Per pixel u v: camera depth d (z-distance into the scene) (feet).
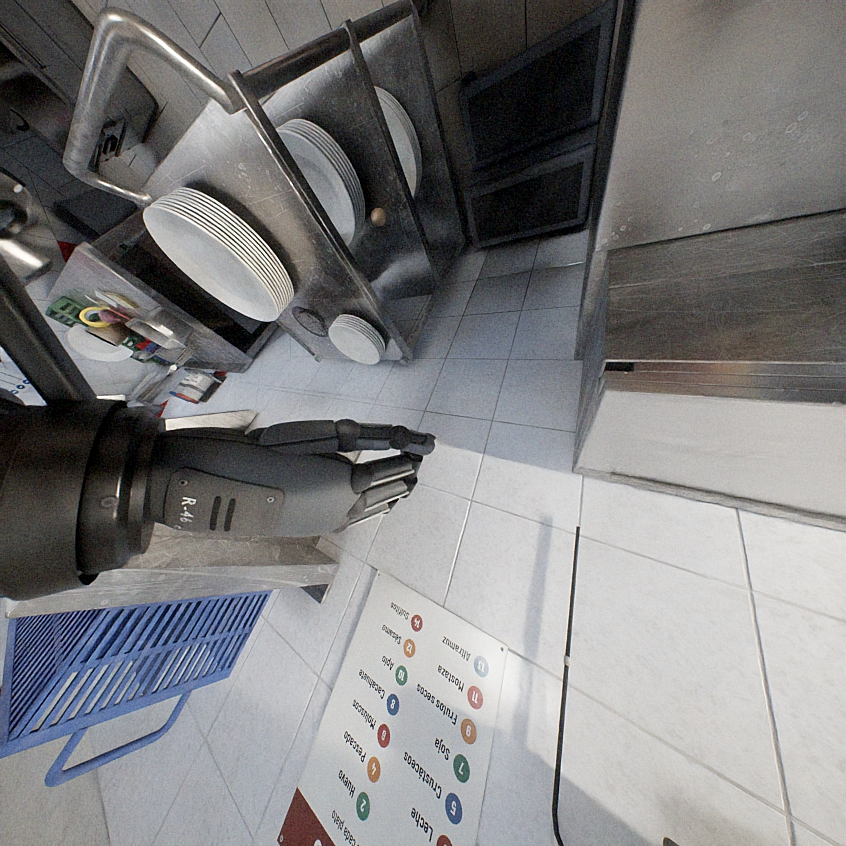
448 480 1.827
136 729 1.768
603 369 0.832
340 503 0.374
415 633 1.411
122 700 0.932
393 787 1.141
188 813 1.399
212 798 1.392
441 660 1.306
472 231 2.993
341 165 1.902
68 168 1.444
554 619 1.231
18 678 0.869
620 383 0.726
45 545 0.208
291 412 3.103
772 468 0.778
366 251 2.762
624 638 1.113
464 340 2.550
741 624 1.012
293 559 1.538
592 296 1.364
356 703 1.351
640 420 0.796
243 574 1.212
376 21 1.638
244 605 1.277
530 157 2.425
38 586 0.219
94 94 1.025
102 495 0.233
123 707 0.935
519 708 1.126
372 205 2.300
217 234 1.493
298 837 1.175
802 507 0.912
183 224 1.499
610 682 1.065
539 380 1.966
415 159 2.561
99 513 0.232
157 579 0.939
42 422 0.224
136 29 0.831
